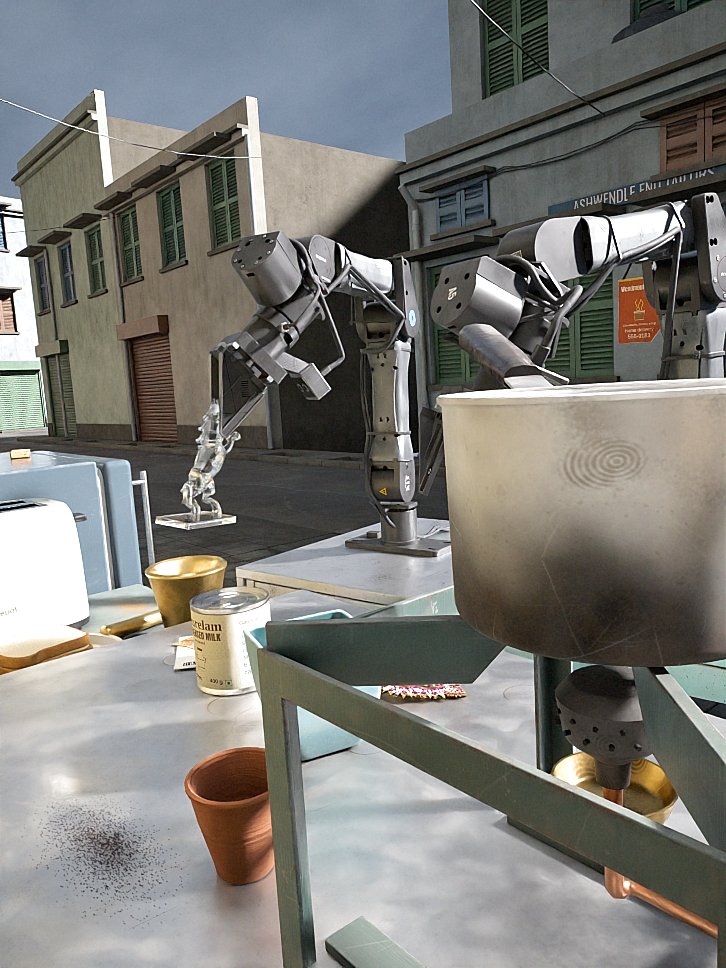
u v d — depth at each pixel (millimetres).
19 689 711
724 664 698
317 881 411
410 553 1156
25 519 999
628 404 229
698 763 204
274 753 322
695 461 231
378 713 260
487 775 222
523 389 359
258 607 672
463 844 435
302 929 327
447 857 425
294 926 329
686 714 214
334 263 961
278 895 337
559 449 240
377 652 315
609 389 357
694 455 230
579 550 242
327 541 1291
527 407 244
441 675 314
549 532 247
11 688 715
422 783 504
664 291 843
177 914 392
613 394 228
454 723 588
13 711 661
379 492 1163
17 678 740
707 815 199
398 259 1108
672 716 225
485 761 222
